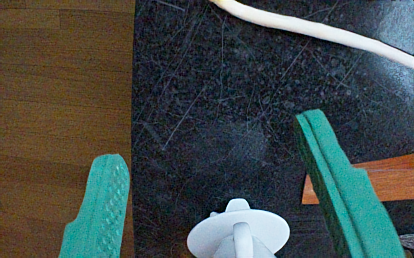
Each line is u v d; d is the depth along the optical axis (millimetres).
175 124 279
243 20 226
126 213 1529
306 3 219
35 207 1501
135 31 228
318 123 110
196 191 332
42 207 1500
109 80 1089
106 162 123
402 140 306
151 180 320
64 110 1154
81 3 920
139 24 225
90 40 997
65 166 1327
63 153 1281
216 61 245
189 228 372
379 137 301
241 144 296
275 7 221
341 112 279
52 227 1608
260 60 246
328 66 251
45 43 989
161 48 237
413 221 411
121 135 1235
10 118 1162
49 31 965
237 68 250
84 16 946
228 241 304
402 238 419
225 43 237
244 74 253
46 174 1355
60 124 1191
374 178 314
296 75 255
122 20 964
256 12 214
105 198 108
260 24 220
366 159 318
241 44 238
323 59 247
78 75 1070
